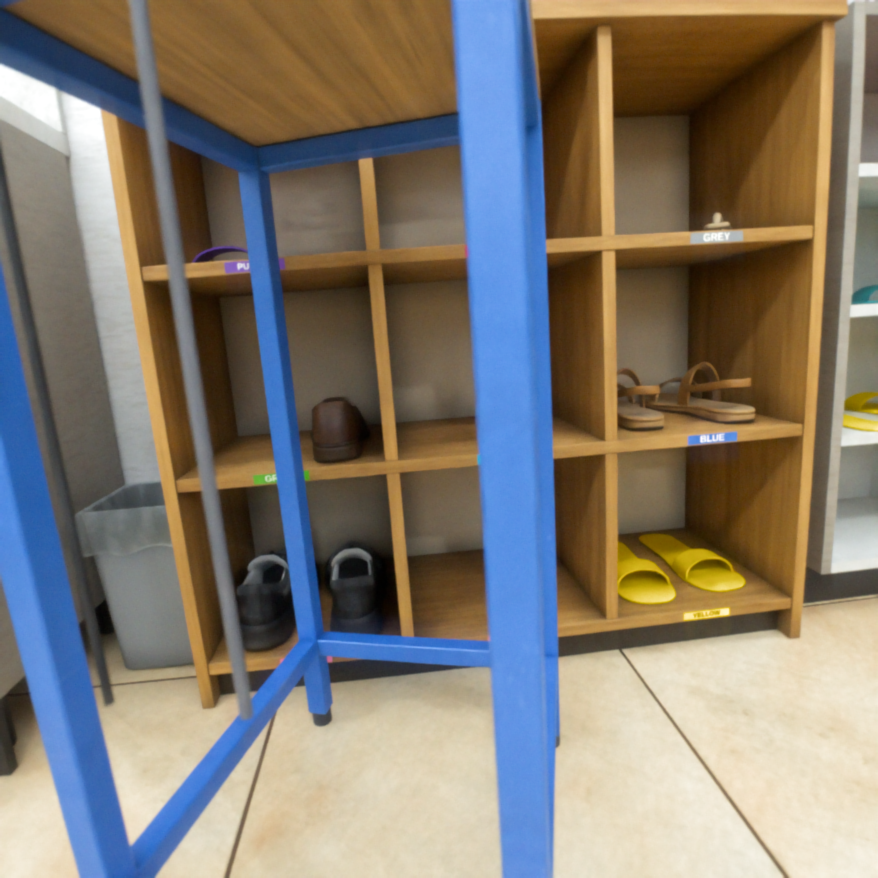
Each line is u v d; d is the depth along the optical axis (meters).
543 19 0.655
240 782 0.662
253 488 1.076
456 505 1.117
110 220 0.988
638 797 0.600
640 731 0.697
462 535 1.130
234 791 0.649
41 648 0.347
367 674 0.845
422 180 0.994
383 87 0.484
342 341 1.037
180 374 0.788
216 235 0.983
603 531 0.815
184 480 0.738
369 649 0.706
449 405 1.077
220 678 0.827
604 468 0.790
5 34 0.326
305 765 0.682
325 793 0.637
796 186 0.767
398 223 1.005
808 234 0.744
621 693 0.772
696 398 1.010
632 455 1.128
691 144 1.013
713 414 0.853
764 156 0.824
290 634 0.856
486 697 0.786
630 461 1.130
